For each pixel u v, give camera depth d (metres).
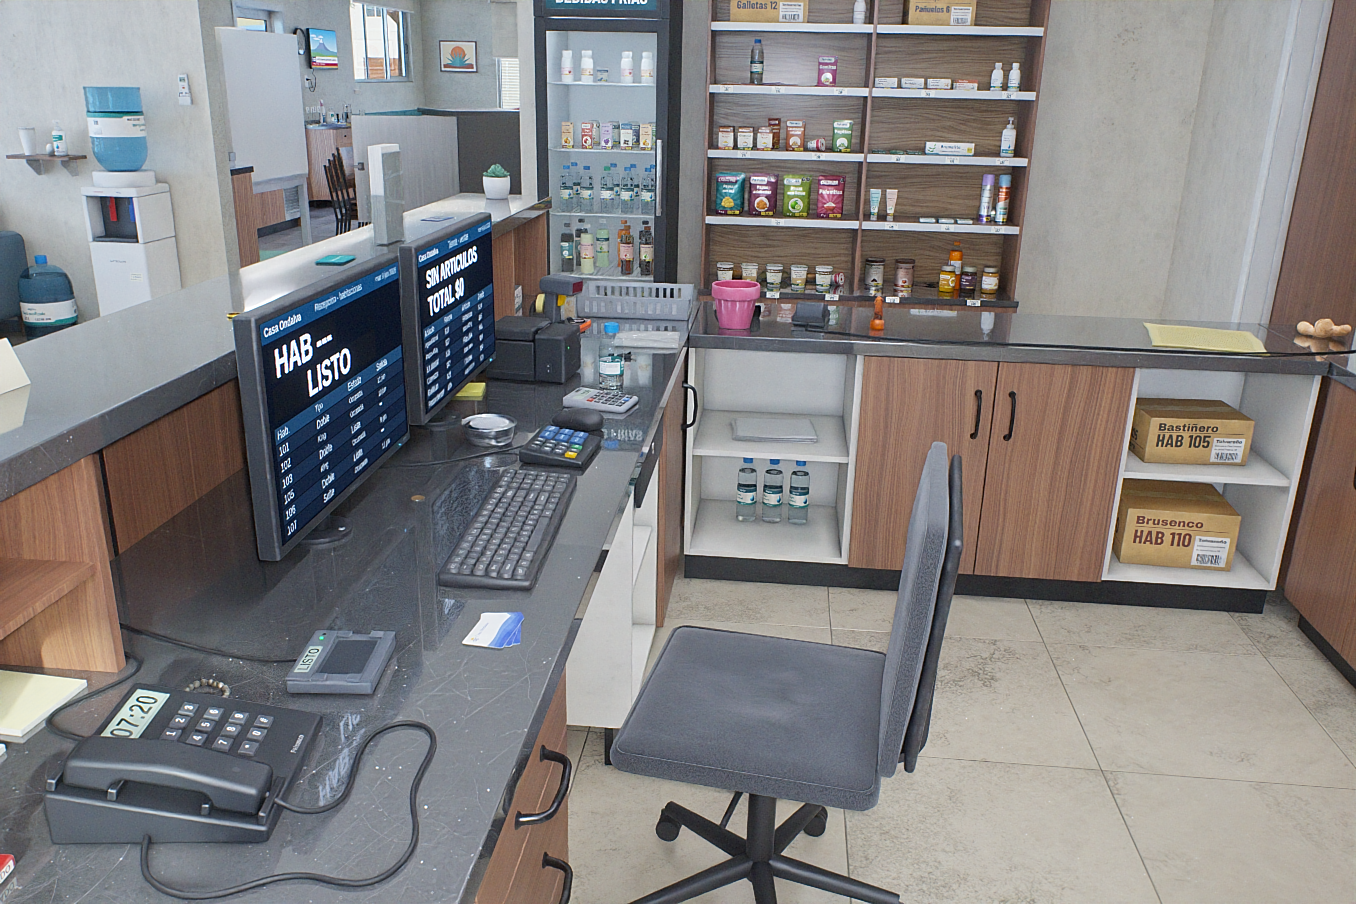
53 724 1.195
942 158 5.168
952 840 2.252
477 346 2.323
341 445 1.617
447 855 1.009
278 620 1.432
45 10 5.735
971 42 5.316
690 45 5.472
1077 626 3.157
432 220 2.856
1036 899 2.094
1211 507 3.264
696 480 3.479
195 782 1.002
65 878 0.970
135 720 1.108
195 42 5.710
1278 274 4.593
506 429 2.108
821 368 3.549
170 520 1.740
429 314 1.992
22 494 1.234
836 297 5.321
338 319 1.582
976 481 3.149
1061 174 5.493
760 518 3.576
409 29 15.331
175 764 1.004
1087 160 5.459
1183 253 5.401
